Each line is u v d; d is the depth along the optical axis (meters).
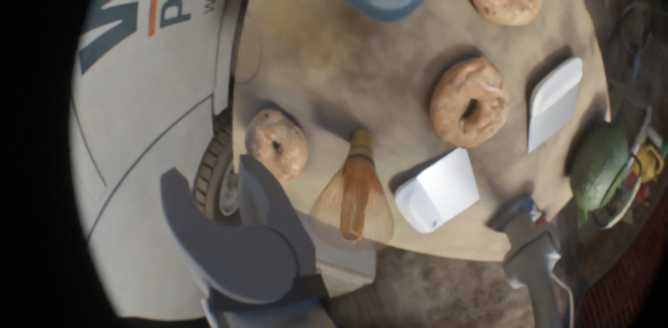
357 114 0.195
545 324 0.088
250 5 0.136
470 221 0.292
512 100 0.179
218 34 0.322
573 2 0.105
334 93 0.184
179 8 0.155
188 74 0.262
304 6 0.142
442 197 0.243
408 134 0.205
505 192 0.256
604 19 0.516
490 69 0.139
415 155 0.218
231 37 0.393
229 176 0.747
